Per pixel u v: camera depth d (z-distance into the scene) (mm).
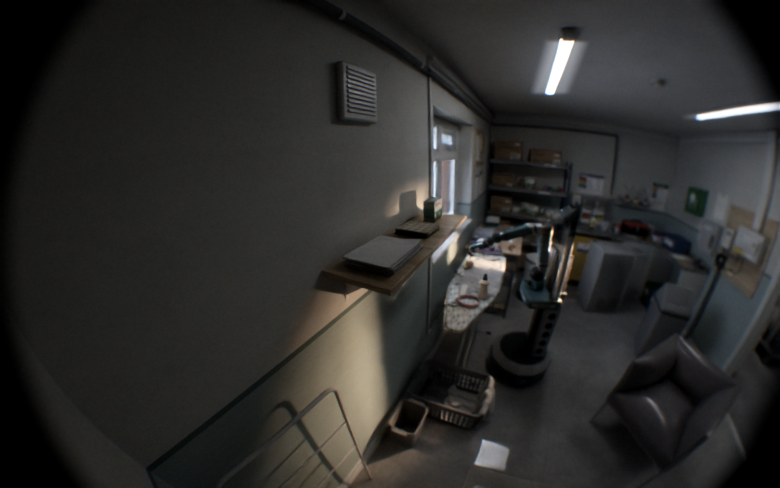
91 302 211
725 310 1100
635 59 767
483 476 556
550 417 1418
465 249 2726
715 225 1342
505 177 3338
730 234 1113
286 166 579
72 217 176
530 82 1663
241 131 445
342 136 742
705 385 697
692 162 1773
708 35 286
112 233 246
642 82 1006
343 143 753
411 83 1074
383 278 706
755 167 743
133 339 281
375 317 1121
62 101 115
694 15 253
